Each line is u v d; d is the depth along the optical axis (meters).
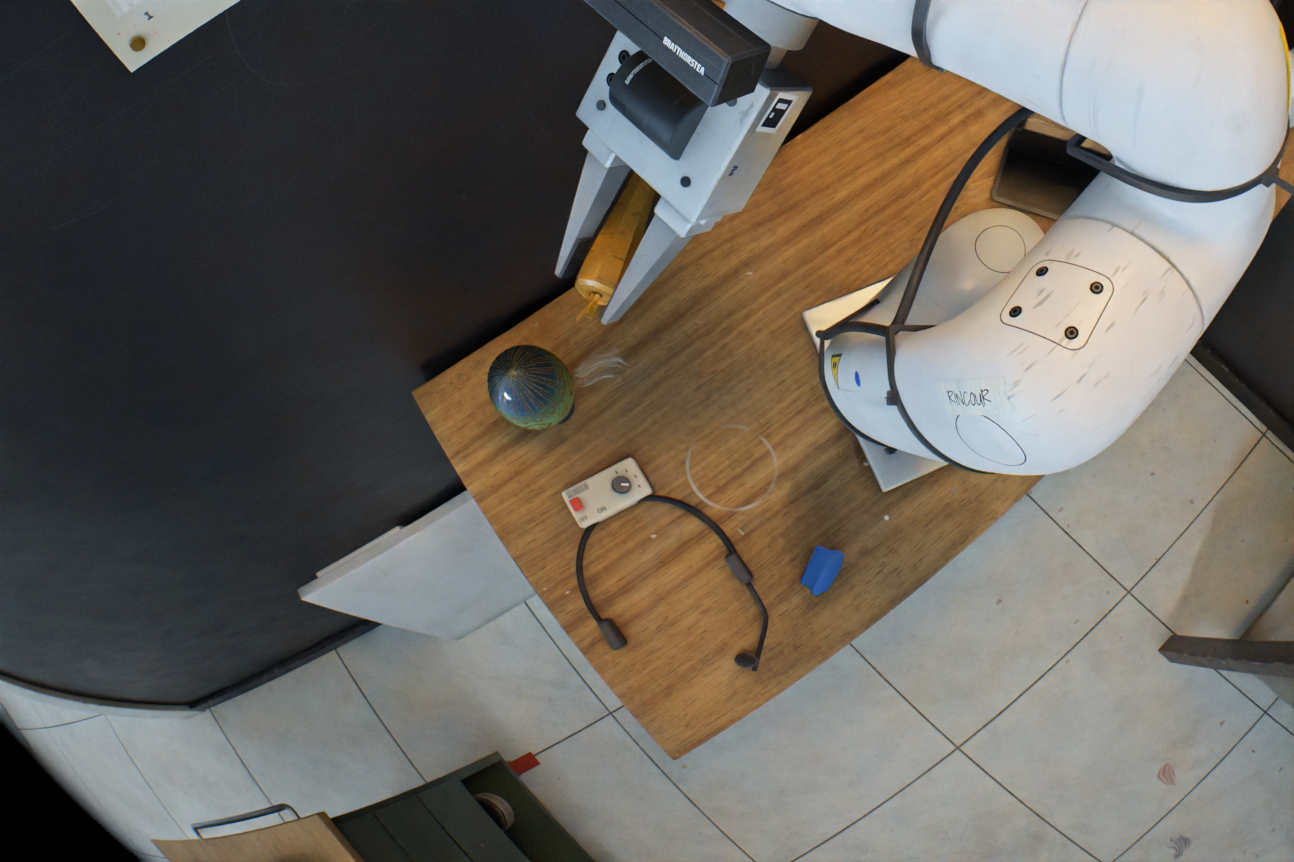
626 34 0.368
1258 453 1.418
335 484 0.691
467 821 0.630
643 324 0.731
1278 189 0.845
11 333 0.295
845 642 0.558
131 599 0.517
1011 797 0.988
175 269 0.390
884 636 1.206
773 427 0.679
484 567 1.025
